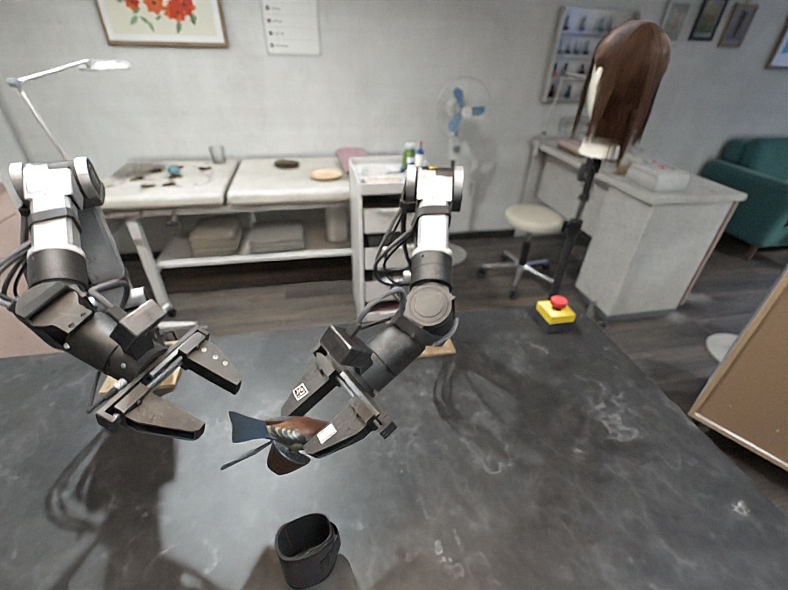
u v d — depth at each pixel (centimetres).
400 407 76.5
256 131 238.3
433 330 48.3
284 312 223.9
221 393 78.0
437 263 51.5
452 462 67.0
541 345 93.3
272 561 53.6
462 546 56.0
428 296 48.8
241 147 241.6
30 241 51.4
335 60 225.6
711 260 294.7
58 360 84.1
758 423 135.1
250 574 52.2
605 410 77.4
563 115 271.2
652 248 198.4
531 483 64.3
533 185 294.7
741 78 282.0
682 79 273.6
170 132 229.2
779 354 123.8
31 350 156.6
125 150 229.7
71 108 213.0
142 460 65.4
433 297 48.6
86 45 199.4
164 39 202.8
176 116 225.3
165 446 67.8
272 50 216.4
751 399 134.2
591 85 107.2
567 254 134.8
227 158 243.5
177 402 75.8
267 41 213.7
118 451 66.6
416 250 53.8
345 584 51.7
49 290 43.5
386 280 191.8
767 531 58.8
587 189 122.1
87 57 202.2
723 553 56.1
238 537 56.0
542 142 265.7
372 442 69.8
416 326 46.8
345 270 265.2
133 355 43.1
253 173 217.9
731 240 326.4
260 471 64.5
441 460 67.3
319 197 202.1
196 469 64.4
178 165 226.3
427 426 73.0
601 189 230.4
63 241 49.4
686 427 74.5
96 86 209.8
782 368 124.5
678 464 67.9
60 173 54.0
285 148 247.1
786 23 265.2
